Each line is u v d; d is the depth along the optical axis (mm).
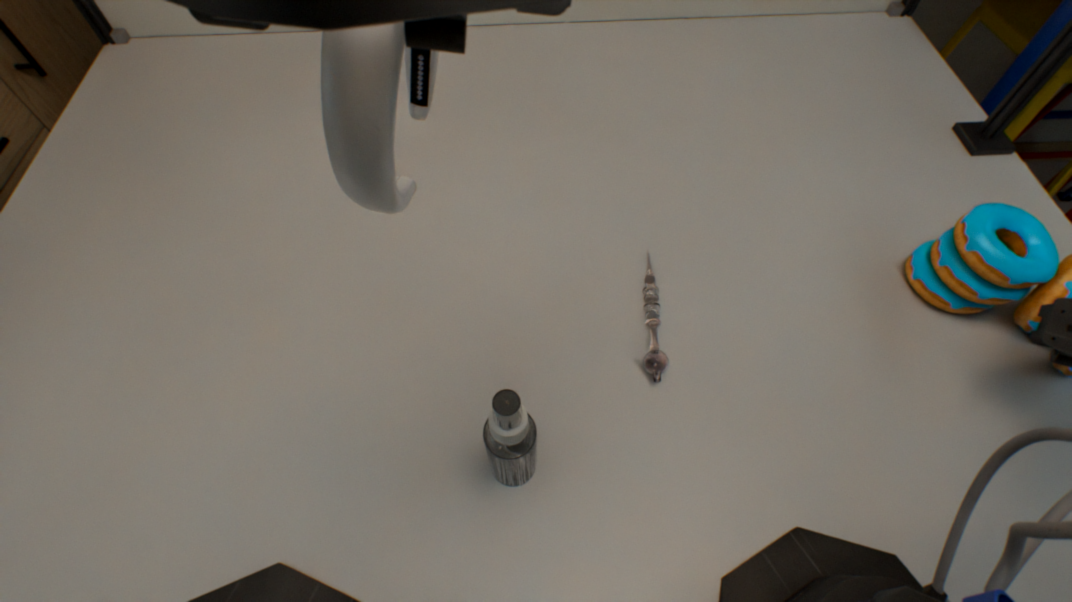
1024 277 540
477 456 540
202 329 617
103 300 638
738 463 536
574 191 733
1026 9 1094
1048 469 534
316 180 744
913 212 714
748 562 480
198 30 921
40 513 510
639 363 595
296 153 772
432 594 475
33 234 692
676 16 954
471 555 491
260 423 558
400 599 472
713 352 603
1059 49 659
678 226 701
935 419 561
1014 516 510
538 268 664
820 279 656
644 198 727
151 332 615
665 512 512
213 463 536
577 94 844
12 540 498
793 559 481
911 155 772
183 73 871
